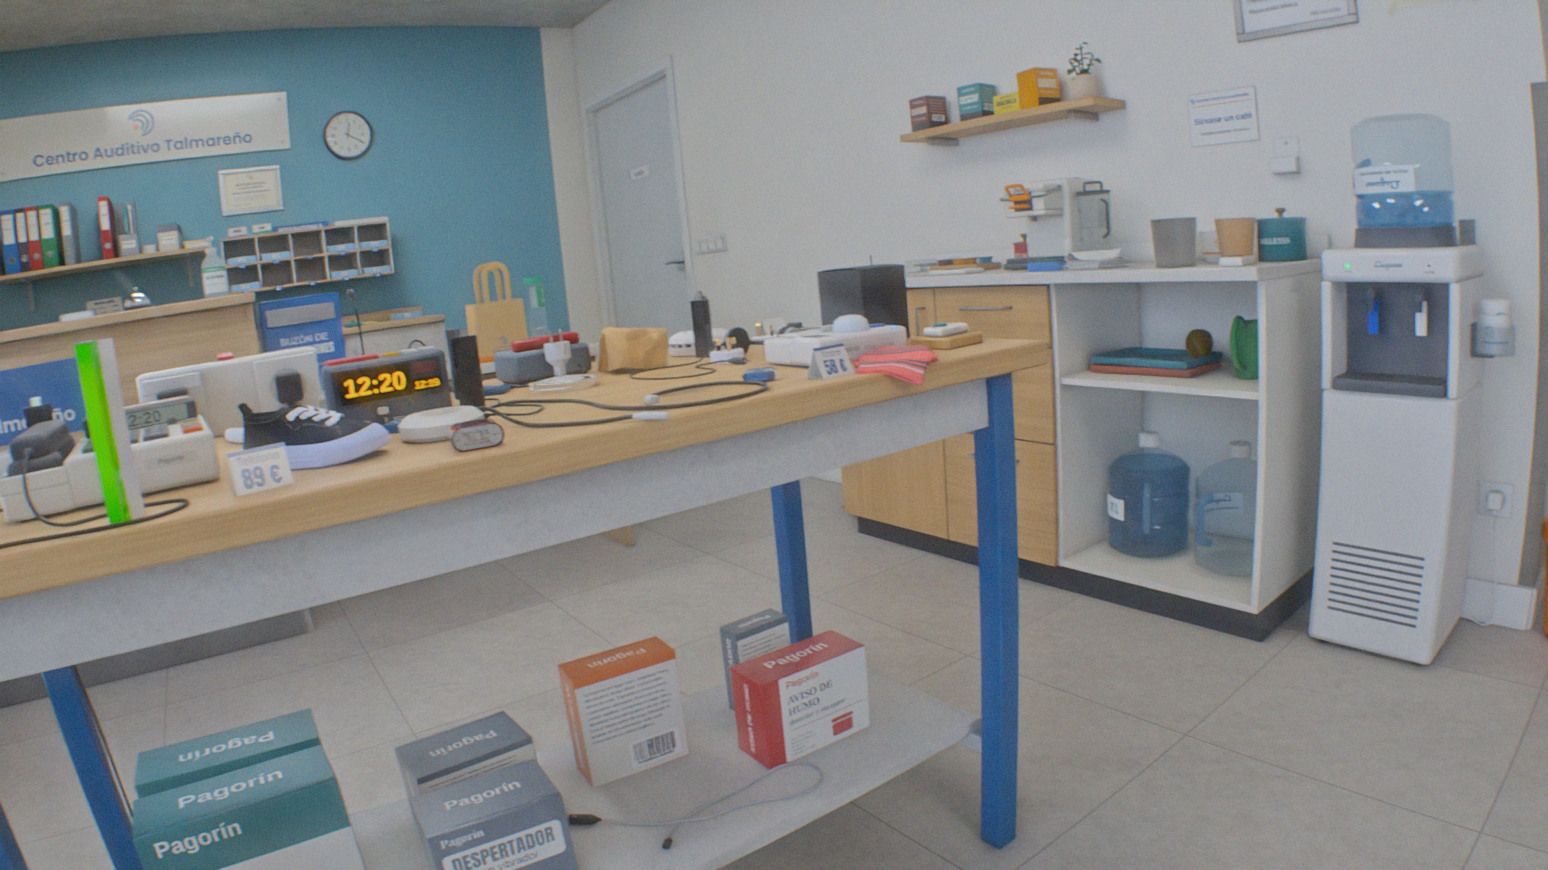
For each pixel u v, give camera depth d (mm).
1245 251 1919
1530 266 1560
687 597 2661
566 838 1060
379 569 766
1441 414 1524
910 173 3160
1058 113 2448
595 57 5030
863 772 1262
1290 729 1524
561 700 2045
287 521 670
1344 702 1572
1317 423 1982
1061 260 2193
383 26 4563
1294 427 1887
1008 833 1350
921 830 1427
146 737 1886
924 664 2059
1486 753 1282
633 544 3224
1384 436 1637
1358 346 1753
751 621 1486
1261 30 1977
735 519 3443
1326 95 1889
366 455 818
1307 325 1892
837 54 3345
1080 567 2286
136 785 896
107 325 2148
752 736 1320
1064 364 2254
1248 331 1936
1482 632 1706
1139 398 2493
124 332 2168
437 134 4831
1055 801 1450
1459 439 1536
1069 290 2242
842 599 2525
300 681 2213
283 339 2494
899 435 1124
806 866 1366
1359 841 1166
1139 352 2366
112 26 3546
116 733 1902
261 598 705
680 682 2097
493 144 5032
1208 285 2261
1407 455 1598
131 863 1048
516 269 5203
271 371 1097
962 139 2924
